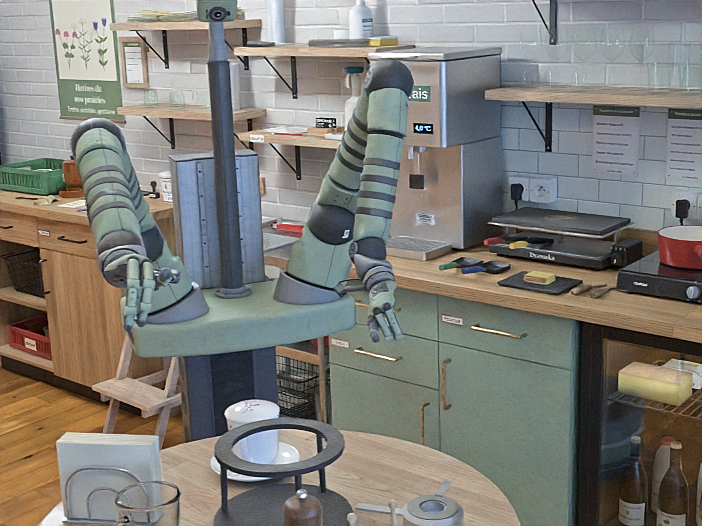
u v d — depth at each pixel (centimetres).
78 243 437.5
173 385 407.4
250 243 261.0
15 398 479.7
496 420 308.5
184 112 425.1
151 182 465.3
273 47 387.4
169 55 456.2
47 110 523.7
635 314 270.5
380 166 215.0
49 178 479.5
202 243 256.7
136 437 153.4
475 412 312.9
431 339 317.8
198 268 258.1
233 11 229.3
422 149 335.8
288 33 408.8
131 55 471.4
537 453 301.5
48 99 521.1
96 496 154.0
